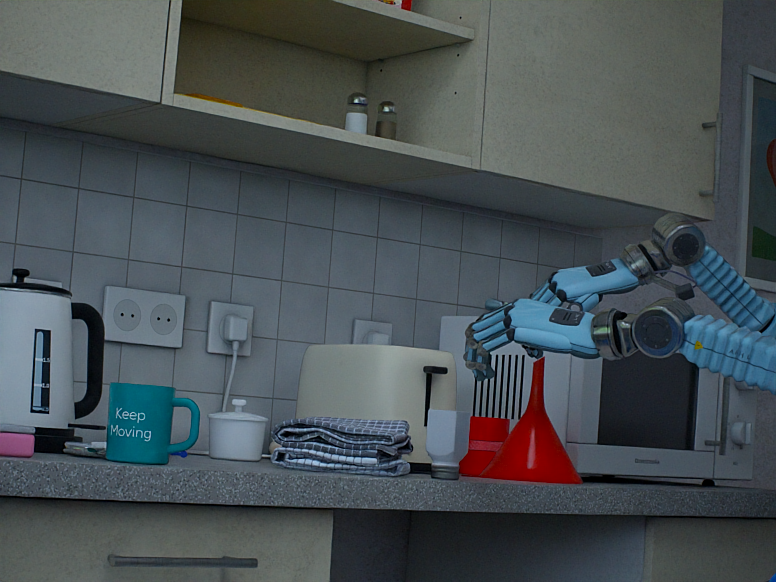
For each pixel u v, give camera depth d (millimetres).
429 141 2662
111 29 2159
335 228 2794
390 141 2468
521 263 3077
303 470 2169
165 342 2557
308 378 2535
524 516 2671
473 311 2995
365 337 2819
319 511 2044
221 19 2575
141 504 1878
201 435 2611
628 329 1965
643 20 2847
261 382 2688
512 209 3003
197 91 2589
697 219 2960
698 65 2942
